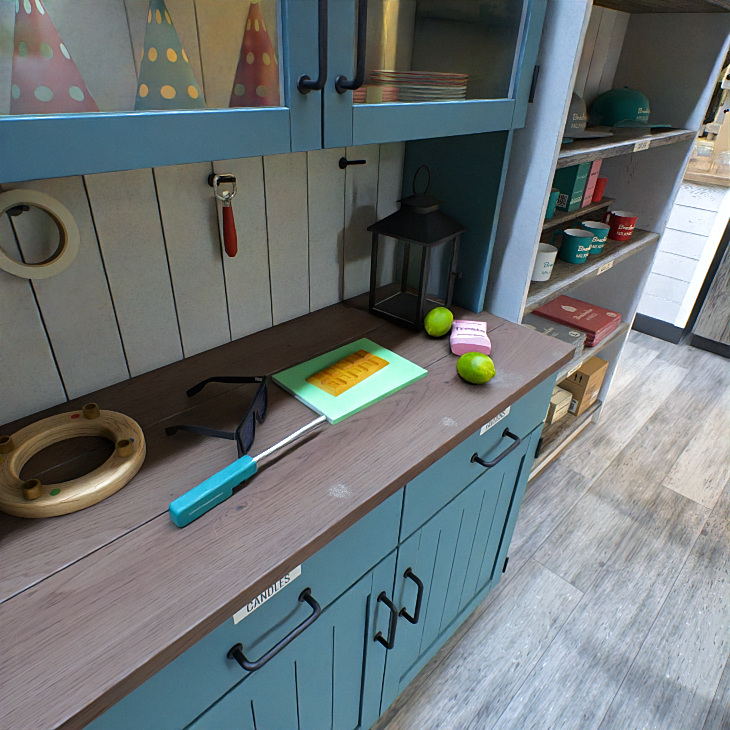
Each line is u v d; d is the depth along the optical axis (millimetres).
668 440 2202
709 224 2661
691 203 2684
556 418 2074
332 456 746
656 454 2118
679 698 1299
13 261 651
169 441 759
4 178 431
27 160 438
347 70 637
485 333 1051
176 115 511
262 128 585
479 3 939
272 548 604
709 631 1458
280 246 1021
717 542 1735
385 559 841
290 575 646
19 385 770
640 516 1821
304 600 693
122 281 820
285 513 650
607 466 2041
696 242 2731
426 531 921
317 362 952
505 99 907
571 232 1544
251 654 655
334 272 1161
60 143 450
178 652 517
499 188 1040
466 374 904
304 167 988
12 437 715
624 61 1733
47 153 446
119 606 533
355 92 755
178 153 527
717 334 2797
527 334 1108
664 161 1753
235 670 642
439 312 1050
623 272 1975
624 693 1303
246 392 875
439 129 805
